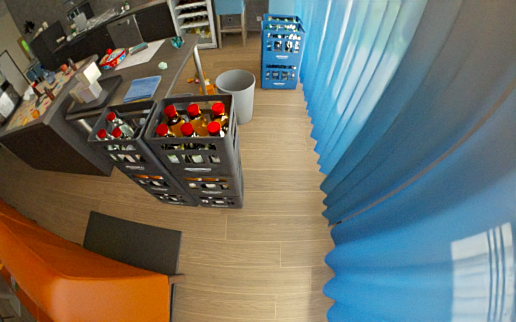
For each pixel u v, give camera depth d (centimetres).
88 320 26.1
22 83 271.1
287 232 120.1
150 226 121.9
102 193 137.6
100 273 44.5
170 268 106.9
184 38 120.8
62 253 47.2
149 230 120.3
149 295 61.5
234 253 114.3
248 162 148.6
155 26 208.3
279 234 119.7
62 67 99.1
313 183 137.3
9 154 181.8
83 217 125.2
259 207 130.0
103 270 50.9
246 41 260.4
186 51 107.2
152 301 62.5
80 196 135.8
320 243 114.5
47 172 151.9
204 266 110.0
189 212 129.4
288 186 137.1
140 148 62.5
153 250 112.9
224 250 115.5
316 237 116.8
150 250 112.8
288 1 173.6
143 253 111.4
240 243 117.7
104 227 119.9
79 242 112.9
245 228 122.8
